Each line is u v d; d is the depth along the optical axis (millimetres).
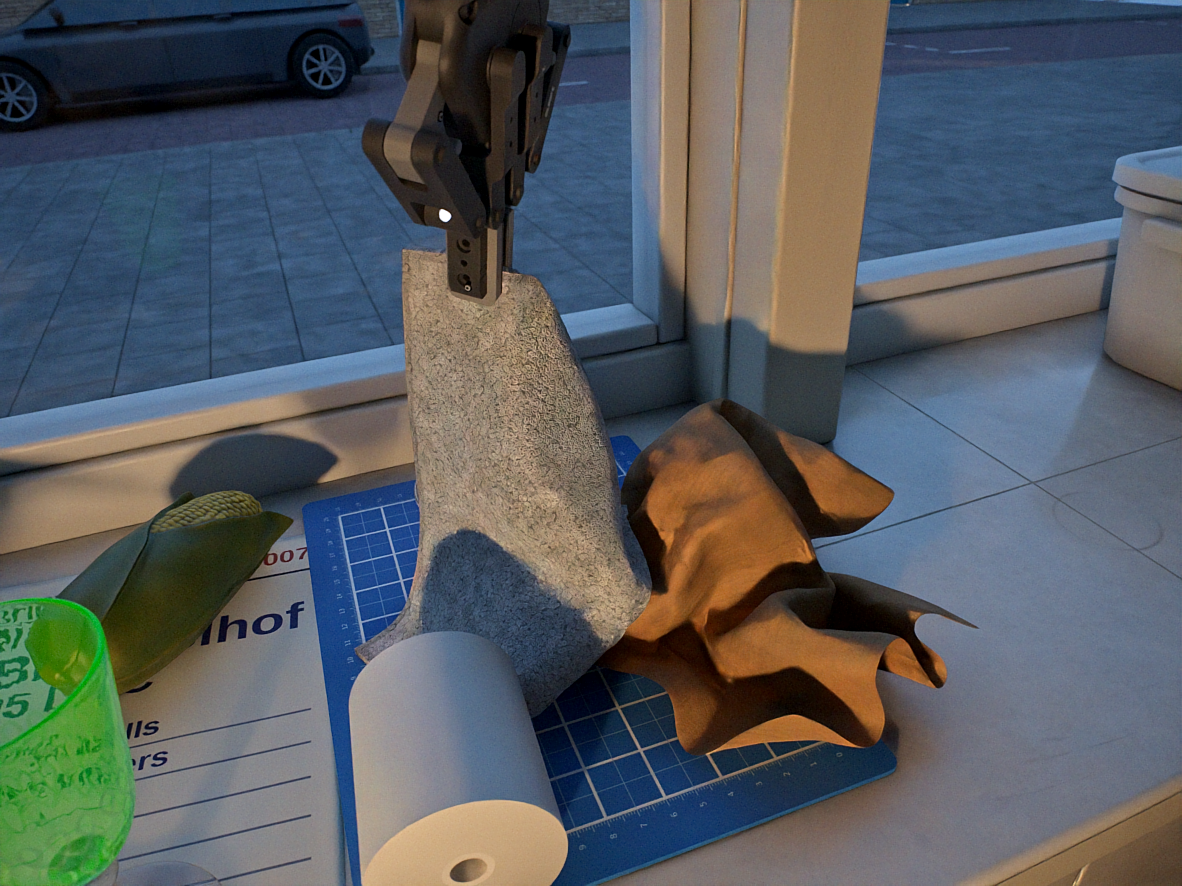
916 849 317
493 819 267
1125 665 392
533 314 357
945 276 686
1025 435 576
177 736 374
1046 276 719
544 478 351
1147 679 384
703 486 386
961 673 393
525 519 357
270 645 424
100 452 500
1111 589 438
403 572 466
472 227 299
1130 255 622
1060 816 326
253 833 332
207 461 519
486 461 363
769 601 356
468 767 272
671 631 393
